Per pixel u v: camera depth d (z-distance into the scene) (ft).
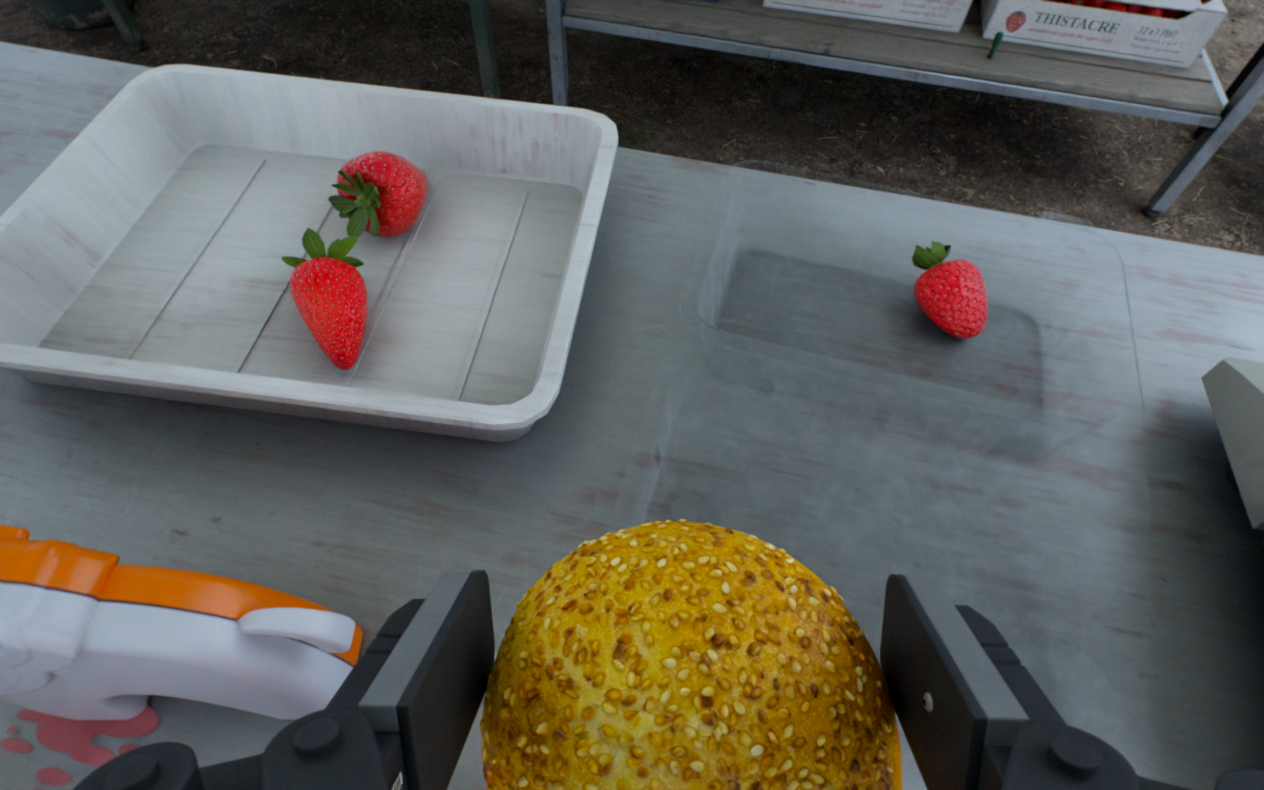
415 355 1.041
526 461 0.962
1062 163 6.027
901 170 5.847
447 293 1.113
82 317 1.055
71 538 0.873
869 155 5.976
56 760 0.737
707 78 6.534
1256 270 1.238
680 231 1.232
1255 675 0.839
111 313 1.062
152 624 0.598
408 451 0.963
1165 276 1.219
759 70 6.641
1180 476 0.992
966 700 0.289
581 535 0.904
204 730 0.759
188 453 0.947
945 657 0.315
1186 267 1.235
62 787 0.724
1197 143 5.175
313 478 0.934
